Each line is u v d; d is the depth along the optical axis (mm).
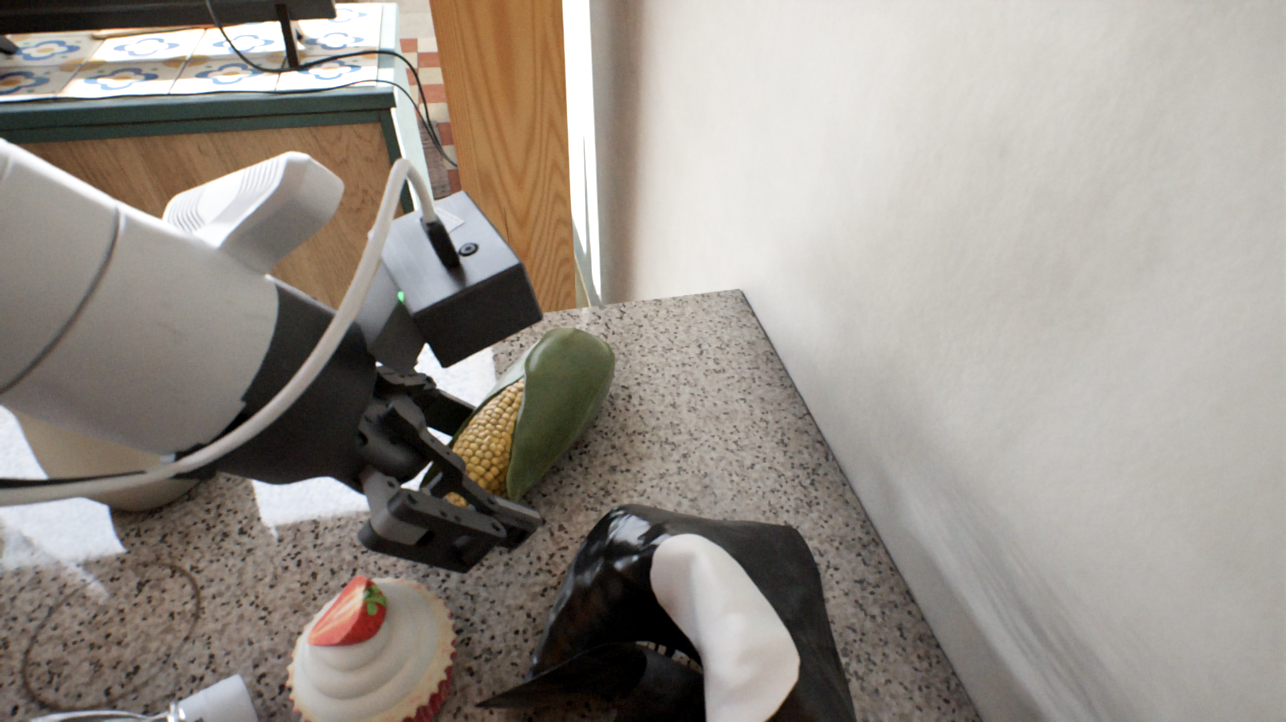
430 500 258
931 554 330
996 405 270
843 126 351
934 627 337
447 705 300
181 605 327
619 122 884
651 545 299
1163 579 209
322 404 237
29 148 902
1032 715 276
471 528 268
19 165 175
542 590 342
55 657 306
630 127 827
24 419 301
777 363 472
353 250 1136
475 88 734
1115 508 222
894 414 344
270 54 1020
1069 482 240
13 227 167
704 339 487
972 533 297
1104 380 219
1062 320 232
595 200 1168
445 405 365
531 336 479
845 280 372
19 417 300
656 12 648
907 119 299
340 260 1143
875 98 320
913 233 307
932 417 313
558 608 320
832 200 373
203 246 215
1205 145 178
